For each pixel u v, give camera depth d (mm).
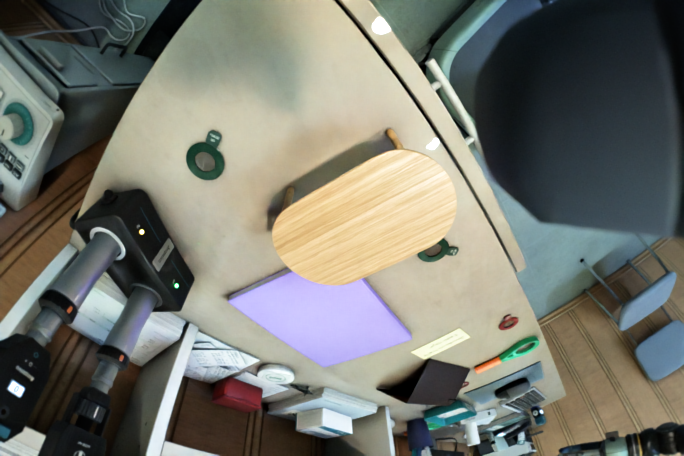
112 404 353
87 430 142
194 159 229
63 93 282
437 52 629
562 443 1227
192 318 376
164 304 275
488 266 340
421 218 210
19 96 219
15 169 258
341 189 191
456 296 373
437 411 683
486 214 296
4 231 318
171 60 178
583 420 1230
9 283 296
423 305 379
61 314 147
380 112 219
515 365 570
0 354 93
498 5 516
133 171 232
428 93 213
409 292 359
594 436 1121
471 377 577
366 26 180
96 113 421
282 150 234
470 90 649
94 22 620
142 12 641
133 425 292
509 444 1188
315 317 364
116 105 478
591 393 1300
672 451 269
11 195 279
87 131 435
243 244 295
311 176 251
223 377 484
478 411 804
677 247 1335
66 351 335
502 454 1170
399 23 751
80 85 323
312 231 211
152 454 224
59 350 326
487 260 333
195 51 177
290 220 204
